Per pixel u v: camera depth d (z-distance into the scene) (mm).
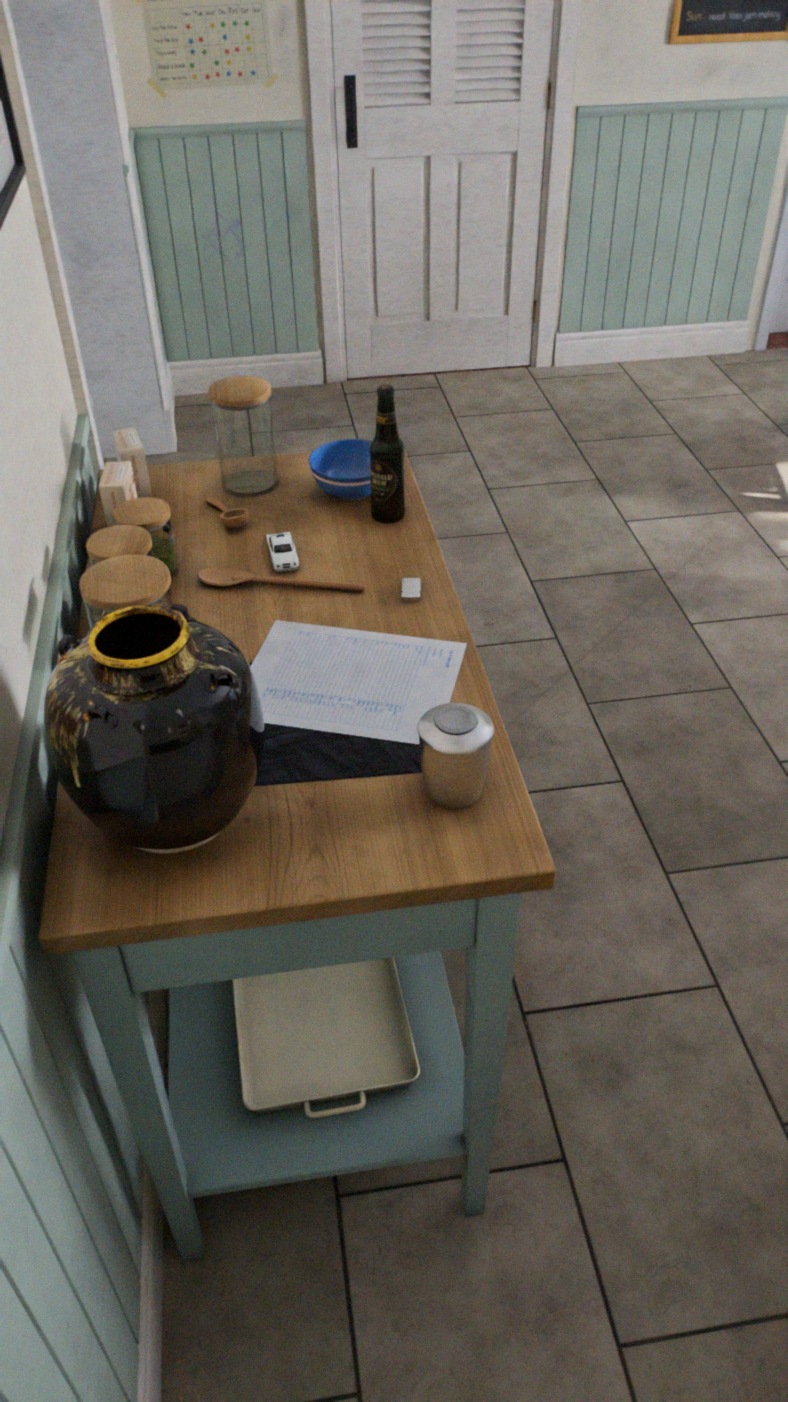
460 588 3296
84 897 1189
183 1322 1687
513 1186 1848
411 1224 1801
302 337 4388
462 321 4460
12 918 1068
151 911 1173
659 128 4093
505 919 1299
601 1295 1710
